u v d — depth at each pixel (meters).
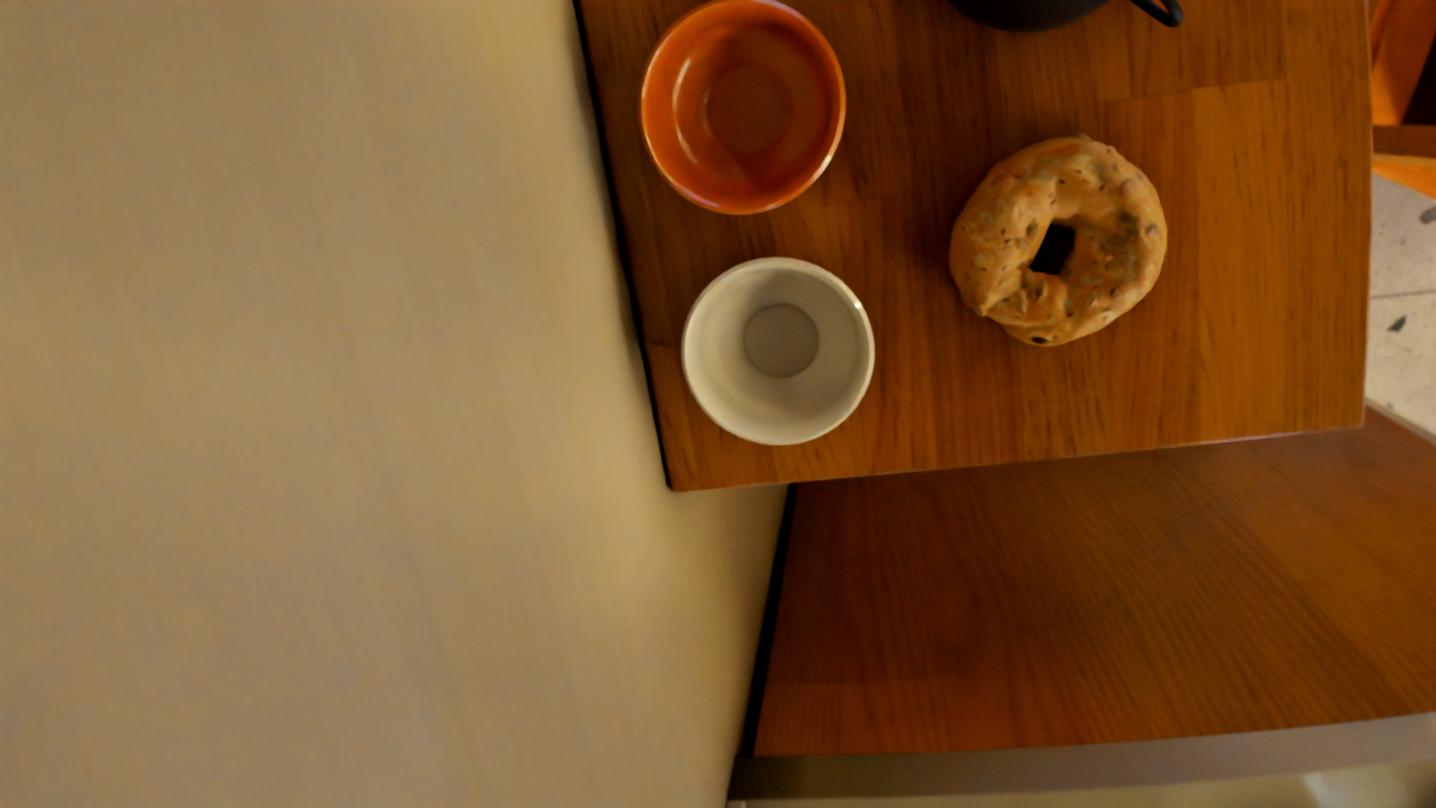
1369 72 0.331
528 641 0.273
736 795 0.522
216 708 0.144
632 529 0.393
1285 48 0.336
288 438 0.172
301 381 0.178
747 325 0.414
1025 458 0.416
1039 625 0.637
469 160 0.267
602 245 0.394
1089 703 0.542
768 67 0.373
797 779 0.526
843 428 0.429
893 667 0.621
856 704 0.588
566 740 0.293
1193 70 0.347
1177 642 0.582
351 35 0.207
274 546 0.165
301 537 0.173
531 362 0.299
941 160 0.379
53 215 0.122
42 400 0.118
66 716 0.115
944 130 0.375
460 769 0.223
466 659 0.233
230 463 0.155
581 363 0.349
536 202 0.320
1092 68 0.355
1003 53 0.360
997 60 0.361
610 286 0.399
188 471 0.145
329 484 0.184
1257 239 0.363
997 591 0.695
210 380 0.152
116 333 0.132
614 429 0.382
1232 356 0.382
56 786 0.111
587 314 0.363
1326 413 0.381
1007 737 0.527
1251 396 0.385
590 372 0.359
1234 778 0.452
